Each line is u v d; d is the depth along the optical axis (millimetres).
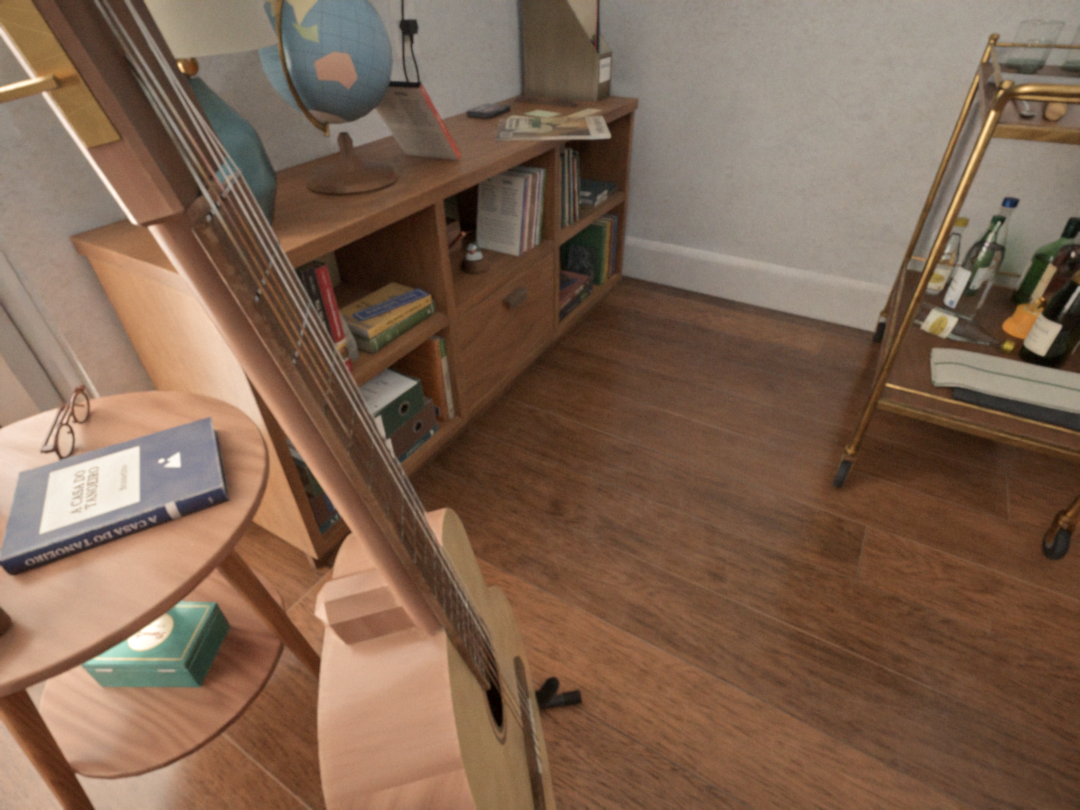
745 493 1338
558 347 1861
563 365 1778
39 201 871
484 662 514
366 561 503
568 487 1364
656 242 2143
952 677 988
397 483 376
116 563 577
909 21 1470
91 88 183
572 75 1701
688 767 886
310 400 281
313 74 912
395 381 1244
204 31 681
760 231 1934
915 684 980
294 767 897
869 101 1598
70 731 744
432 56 1463
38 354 1014
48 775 684
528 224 1476
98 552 588
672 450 1460
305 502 1048
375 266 1294
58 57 176
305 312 300
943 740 909
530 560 1199
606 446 1477
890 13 1480
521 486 1370
